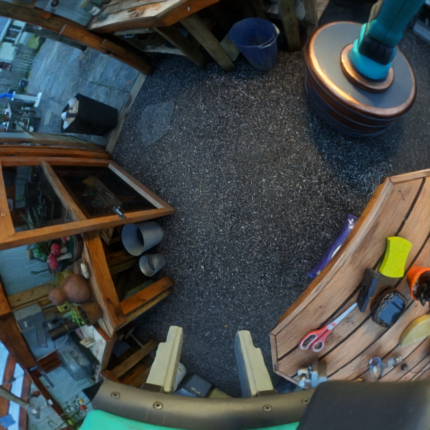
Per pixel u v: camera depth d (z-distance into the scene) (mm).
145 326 1941
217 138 1321
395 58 399
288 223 1193
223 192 1354
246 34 904
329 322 406
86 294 873
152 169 1585
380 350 331
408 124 713
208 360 1623
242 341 135
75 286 835
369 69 433
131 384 1561
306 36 894
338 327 395
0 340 609
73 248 885
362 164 931
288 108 1082
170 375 93
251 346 128
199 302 1558
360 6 572
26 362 882
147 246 1421
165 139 1500
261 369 101
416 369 249
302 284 1187
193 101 1357
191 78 1331
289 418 51
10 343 690
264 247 1277
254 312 1358
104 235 1642
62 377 1204
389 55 296
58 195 922
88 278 937
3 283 773
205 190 1405
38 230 616
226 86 1228
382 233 333
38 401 782
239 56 1140
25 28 914
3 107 2495
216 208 1388
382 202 327
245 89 1175
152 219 1656
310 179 1100
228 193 1341
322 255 1112
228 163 1312
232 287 1414
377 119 557
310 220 1124
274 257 1253
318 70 607
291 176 1146
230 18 1042
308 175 1099
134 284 1886
